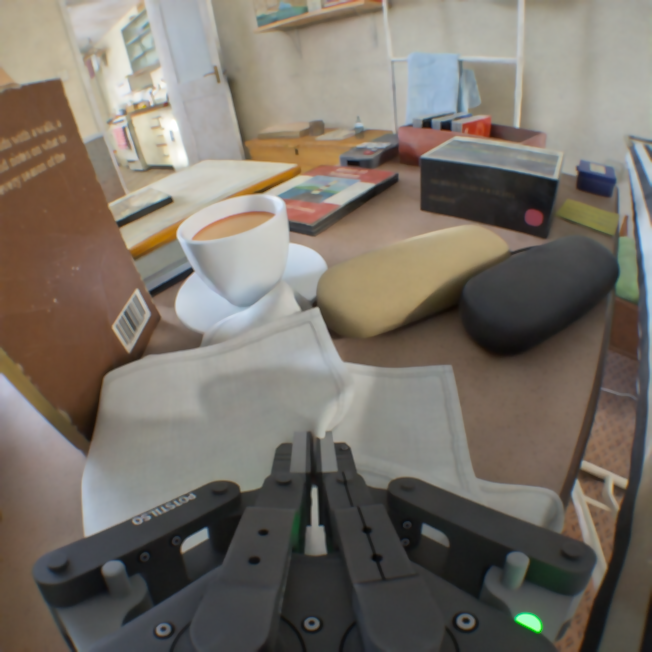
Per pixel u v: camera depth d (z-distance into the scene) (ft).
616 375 3.102
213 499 0.281
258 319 0.707
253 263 0.730
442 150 1.130
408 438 0.541
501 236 1.021
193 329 0.771
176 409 0.573
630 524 0.279
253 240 0.696
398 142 1.805
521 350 0.613
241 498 0.302
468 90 4.313
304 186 1.450
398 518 0.286
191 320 0.807
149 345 0.837
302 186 1.454
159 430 0.529
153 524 0.236
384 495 0.316
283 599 0.176
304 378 0.578
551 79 3.803
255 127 8.577
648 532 0.242
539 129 4.401
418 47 4.791
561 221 1.068
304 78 6.652
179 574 0.234
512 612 0.166
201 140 9.561
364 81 5.867
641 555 0.230
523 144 1.211
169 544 0.229
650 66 2.764
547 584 0.177
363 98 6.132
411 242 0.785
